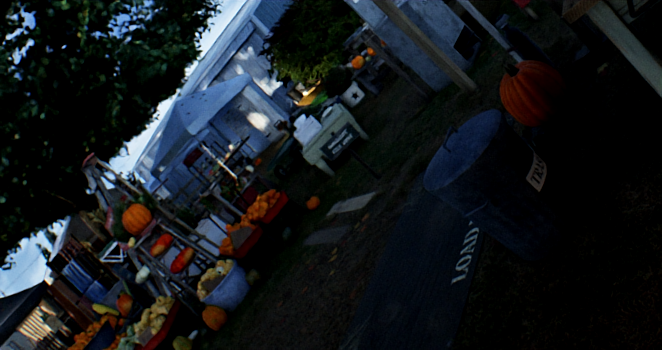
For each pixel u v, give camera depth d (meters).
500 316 1.715
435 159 1.953
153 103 10.448
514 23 4.942
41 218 8.615
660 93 1.413
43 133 7.171
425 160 3.712
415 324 2.066
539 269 1.788
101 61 7.618
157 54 8.276
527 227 1.795
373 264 2.944
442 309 2.024
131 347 4.335
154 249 4.596
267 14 18.781
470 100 4.109
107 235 8.951
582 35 3.029
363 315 2.469
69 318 9.931
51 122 7.679
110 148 8.435
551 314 1.539
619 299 1.373
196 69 26.963
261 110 14.698
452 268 2.257
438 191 1.791
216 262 4.917
